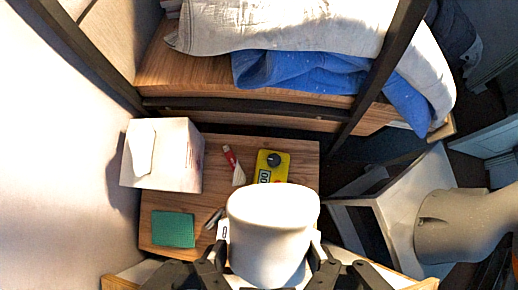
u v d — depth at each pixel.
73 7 0.130
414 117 0.230
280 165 0.356
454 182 0.414
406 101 0.221
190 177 0.298
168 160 0.264
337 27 0.153
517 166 0.575
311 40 0.176
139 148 0.235
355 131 0.419
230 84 0.282
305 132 1.049
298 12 0.177
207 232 0.350
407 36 0.120
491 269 0.592
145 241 0.340
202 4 0.196
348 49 0.174
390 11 0.135
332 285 0.082
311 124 0.407
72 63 0.165
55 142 0.158
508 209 0.127
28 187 0.112
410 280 0.252
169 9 0.307
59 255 0.143
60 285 0.126
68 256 0.159
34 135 0.123
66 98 0.168
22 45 0.078
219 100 0.319
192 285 0.103
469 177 0.985
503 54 0.592
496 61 0.709
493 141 0.687
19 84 0.090
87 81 0.203
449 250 0.262
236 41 0.205
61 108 0.162
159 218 0.339
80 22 0.135
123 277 0.241
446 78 0.159
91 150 0.231
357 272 0.091
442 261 0.289
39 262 0.105
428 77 0.164
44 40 0.107
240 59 0.256
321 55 0.228
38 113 0.125
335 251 0.560
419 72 0.165
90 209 0.224
